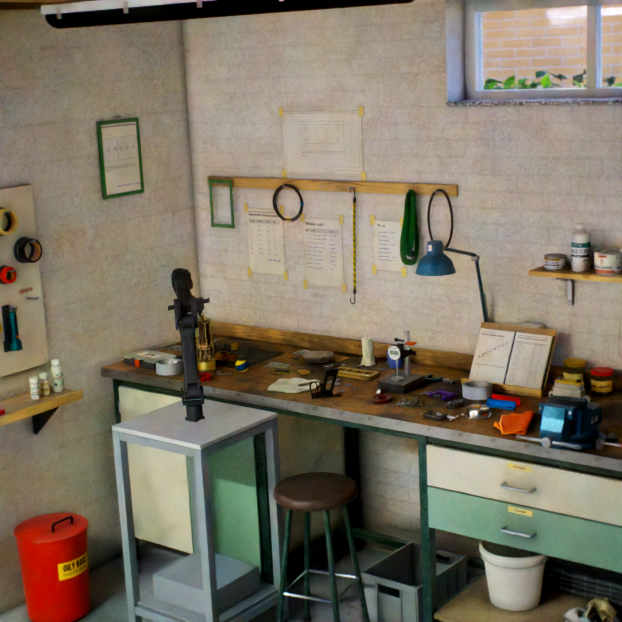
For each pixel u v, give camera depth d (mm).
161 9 3965
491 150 4566
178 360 5004
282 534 4601
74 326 5048
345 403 4440
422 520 4291
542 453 3883
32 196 4781
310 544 5065
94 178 5061
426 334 4919
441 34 4598
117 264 5213
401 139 4804
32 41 4736
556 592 4473
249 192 5349
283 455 4875
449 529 4209
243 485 4795
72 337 5045
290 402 4507
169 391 4969
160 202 5389
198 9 3872
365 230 5002
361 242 5027
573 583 4445
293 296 5314
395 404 4397
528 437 3730
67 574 4705
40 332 4878
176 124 5425
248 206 5369
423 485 4257
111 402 5260
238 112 5295
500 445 3975
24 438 4889
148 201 5328
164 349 5389
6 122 4672
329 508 4245
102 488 5265
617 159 4266
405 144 4797
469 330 4788
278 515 4569
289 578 5073
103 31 5026
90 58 4983
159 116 5334
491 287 4687
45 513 5015
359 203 4993
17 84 4697
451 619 4313
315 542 5082
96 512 5249
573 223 4419
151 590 5025
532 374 4446
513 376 4488
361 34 4820
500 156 4548
